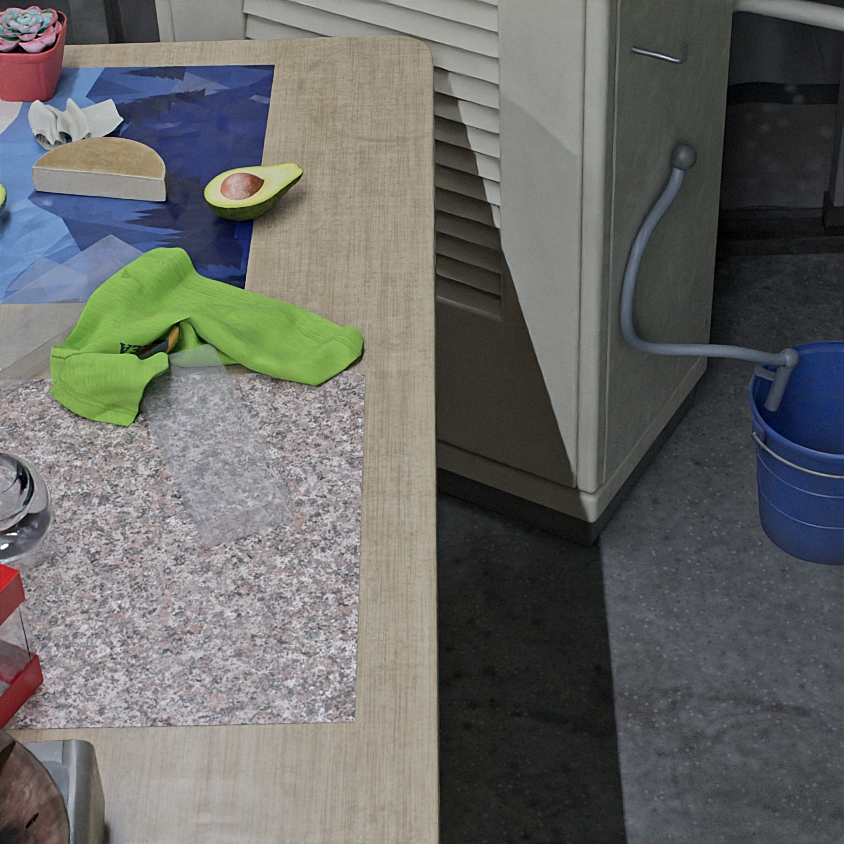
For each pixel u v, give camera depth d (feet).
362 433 6.291
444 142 8.348
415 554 5.916
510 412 9.008
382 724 5.468
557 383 8.760
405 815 5.250
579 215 8.163
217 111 7.585
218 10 8.484
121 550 5.965
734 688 8.751
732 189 11.050
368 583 5.840
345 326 6.587
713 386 10.147
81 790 4.980
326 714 5.496
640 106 8.106
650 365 9.172
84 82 7.756
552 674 8.842
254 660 5.643
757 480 9.299
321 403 6.397
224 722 5.488
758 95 10.703
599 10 7.539
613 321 8.590
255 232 7.047
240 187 6.994
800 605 9.081
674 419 9.846
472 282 8.691
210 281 6.848
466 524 9.515
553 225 8.254
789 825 8.230
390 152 7.361
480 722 8.665
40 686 5.601
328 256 6.936
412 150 7.365
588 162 7.977
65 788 4.977
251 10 8.418
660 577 9.231
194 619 5.760
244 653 5.662
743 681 8.778
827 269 10.780
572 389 8.738
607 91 7.771
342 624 5.727
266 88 7.684
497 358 8.853
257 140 7.441
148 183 7.149
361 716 5.490
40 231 7.091
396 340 6.607
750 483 9.646
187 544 5.973
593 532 9.331
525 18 7.726
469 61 8.022
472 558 9.356
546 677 8.831
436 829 5.219
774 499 9.145
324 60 7.811
